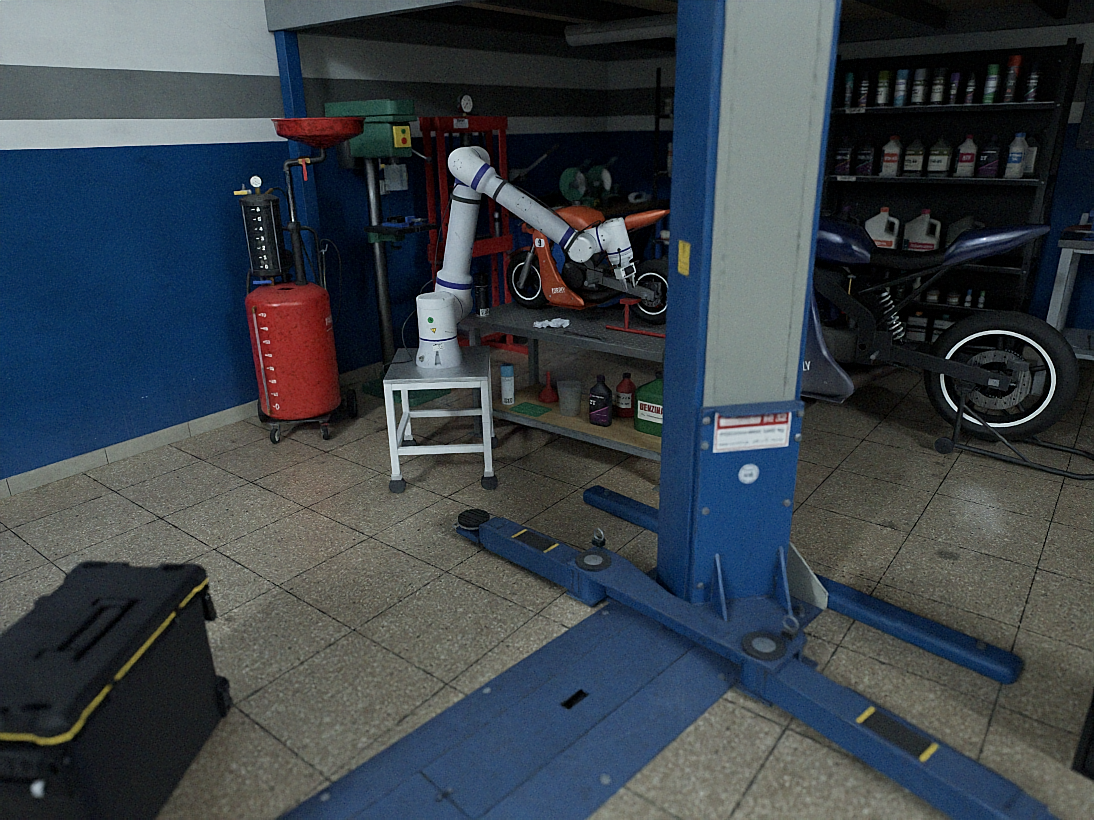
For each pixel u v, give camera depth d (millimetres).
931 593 2425
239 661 2182
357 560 2682
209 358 3820
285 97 3808
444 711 1970
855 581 2497
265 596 2486
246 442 3729
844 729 1773
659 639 2174
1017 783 1727
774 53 1708
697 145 1828
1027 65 4320
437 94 4647
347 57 4099
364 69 4199
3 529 2949
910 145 4433
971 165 4330
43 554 2765
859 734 1742
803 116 1768
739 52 1695
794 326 1948
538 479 3269
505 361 4933
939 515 2901
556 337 3229
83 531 2921
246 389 4020
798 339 1963
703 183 1809
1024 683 2031
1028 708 1945
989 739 1851
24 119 3004
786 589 2124
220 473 3394
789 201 1832
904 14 3840
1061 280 3919
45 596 1718
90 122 3189
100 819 1481
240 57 3637
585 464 3405
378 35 4144
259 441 3738
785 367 1985
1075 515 2879
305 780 1776
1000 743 1838
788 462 2051
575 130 5794
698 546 2097
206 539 2843
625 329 3223
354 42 4115
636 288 3186
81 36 3101
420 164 4652
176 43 3396
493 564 2640
